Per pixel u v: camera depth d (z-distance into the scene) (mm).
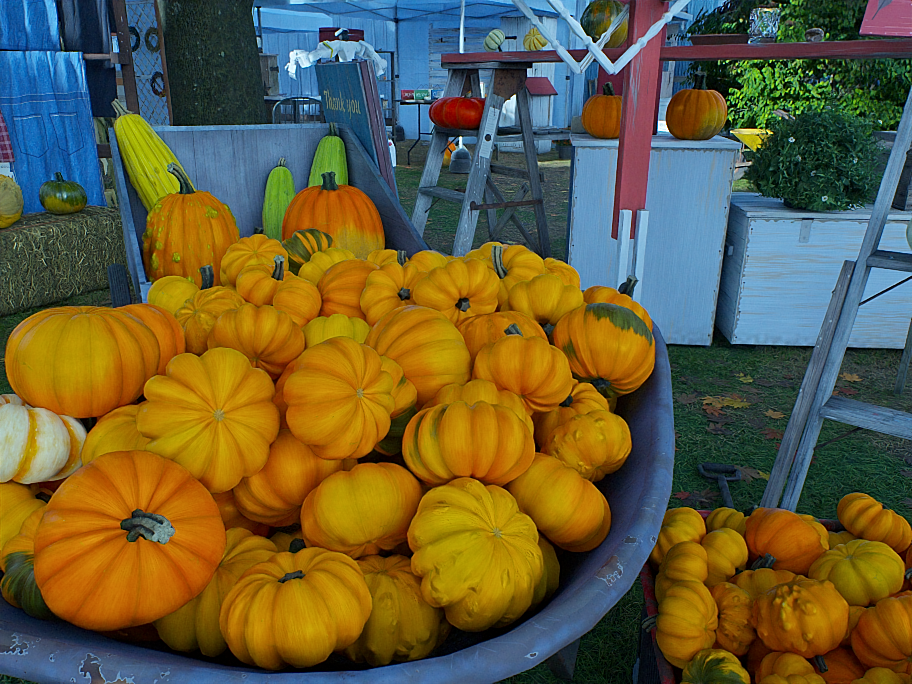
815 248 2732
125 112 2487
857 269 1608
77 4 3836
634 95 2236
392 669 408
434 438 563
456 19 10878
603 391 834
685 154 2673
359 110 2649
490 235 3643
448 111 3035
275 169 2770
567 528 594
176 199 2169
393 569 568
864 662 829
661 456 674
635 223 2379
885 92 7194
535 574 527
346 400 565
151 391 544
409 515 564
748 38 2179
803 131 2677
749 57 2100
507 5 10417
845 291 1608
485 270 839
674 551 977
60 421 605
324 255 1022
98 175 4011
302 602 446
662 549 1044
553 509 589
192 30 4701
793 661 816
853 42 1872
